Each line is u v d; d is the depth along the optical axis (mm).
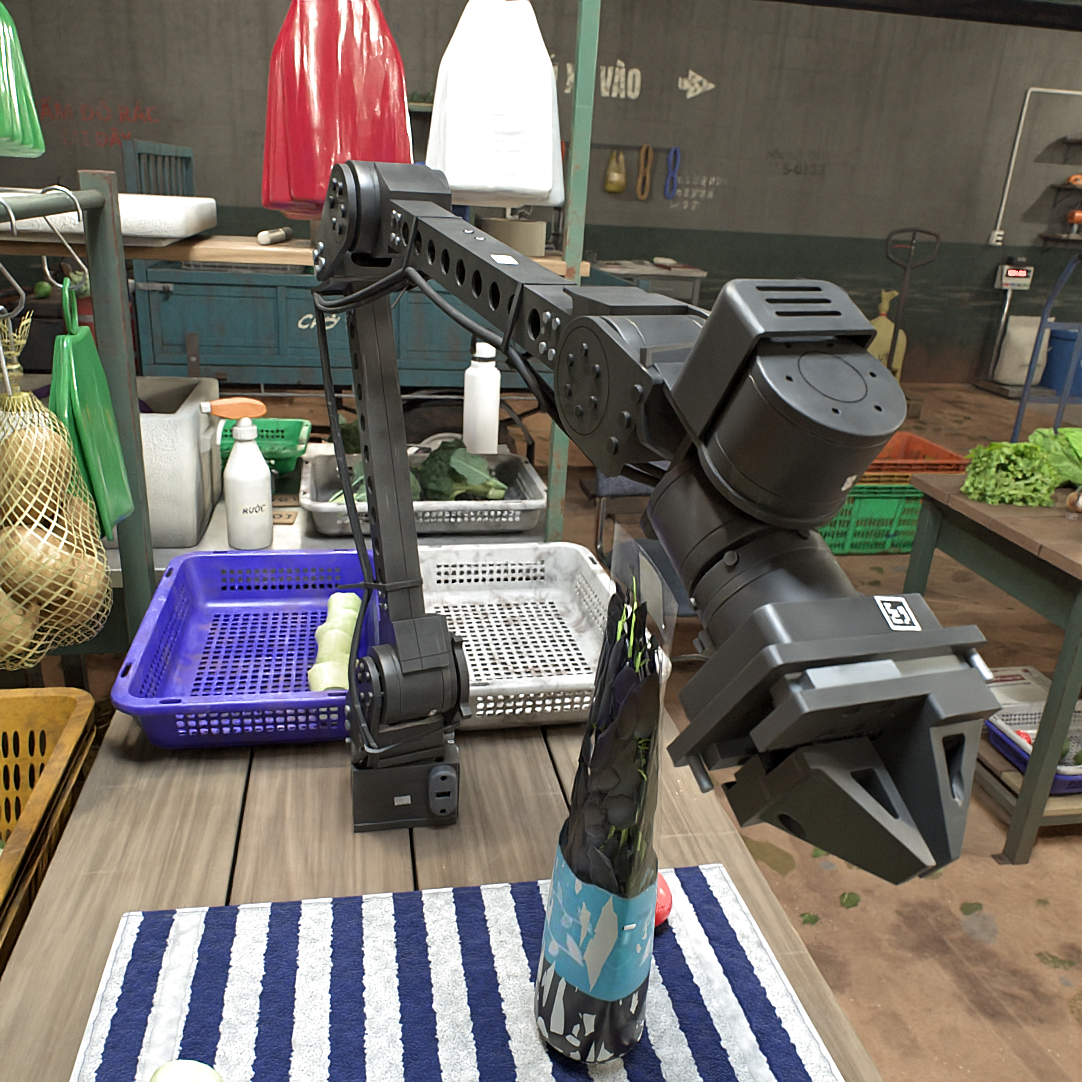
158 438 1389
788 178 6852
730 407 335
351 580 1283
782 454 320
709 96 6546
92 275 1084
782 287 340
